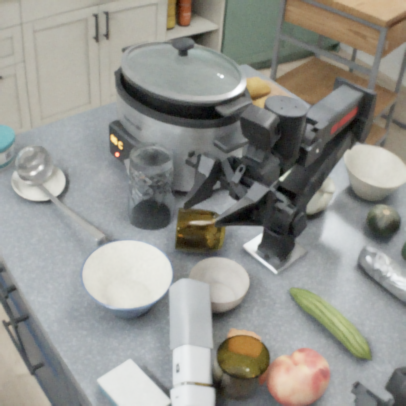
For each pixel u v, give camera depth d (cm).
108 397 74.1
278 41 228.9
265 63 359.6
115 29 263.0
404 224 108.5
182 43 101.0
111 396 72.5
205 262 91.5
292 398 71.4
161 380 78.4
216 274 93.0
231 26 311.3
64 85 264.6
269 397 77.1
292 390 71.1
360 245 103.0
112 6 252.4
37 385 172.7
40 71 250.7
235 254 99.4
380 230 101.0
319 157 95.1
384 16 191.4
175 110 99.1
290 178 92.8
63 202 107.1
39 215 103.8
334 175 119.6
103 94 282.7
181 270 95.7
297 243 101.0
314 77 253.0
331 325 84.4
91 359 80.2
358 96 93.9
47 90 259.9
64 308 87.3
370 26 195.2
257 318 88.5
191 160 74.9
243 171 70.4
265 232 95.5
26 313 111.3
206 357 75.6
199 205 109.0
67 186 111.0
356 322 88.6
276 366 73.8
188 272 95.4
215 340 84.7
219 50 317.4
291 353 83.4
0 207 104.8
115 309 79.8
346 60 211.6
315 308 86.8
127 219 104.6
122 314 83.1
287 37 224.6
